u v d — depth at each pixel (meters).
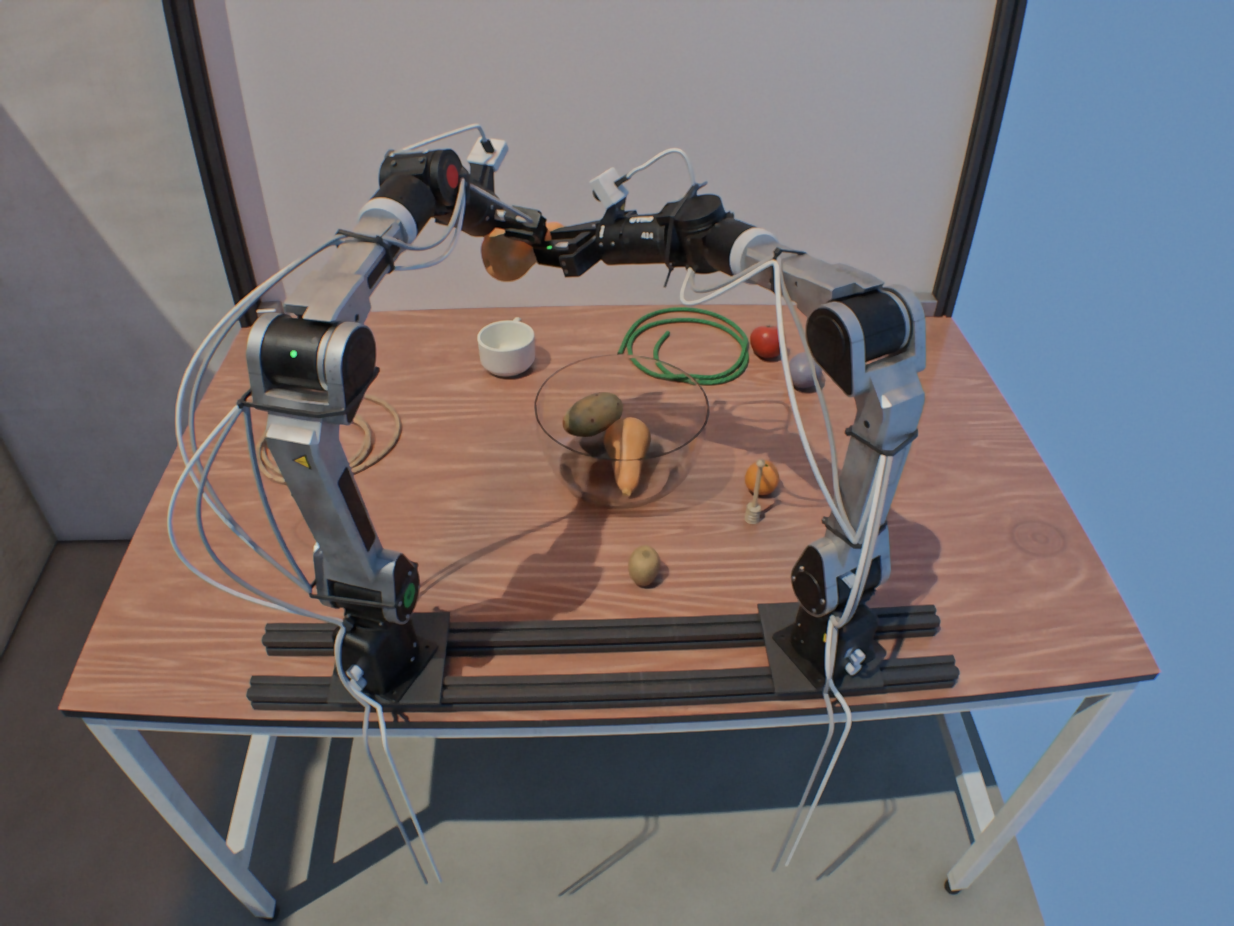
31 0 1.232
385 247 0.718
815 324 0.710
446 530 1.142
